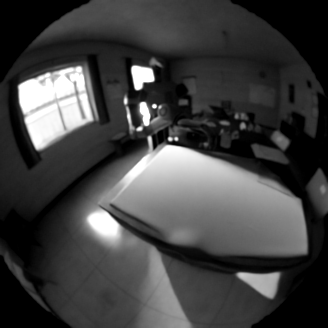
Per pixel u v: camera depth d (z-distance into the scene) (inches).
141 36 59.23
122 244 38.09
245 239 10.49
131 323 10.91
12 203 25.44
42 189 49.27
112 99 87.48
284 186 14.28
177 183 21.49
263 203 13.79
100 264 30.34
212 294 18.43
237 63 100.61
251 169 21.12
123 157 99.43
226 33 40.71
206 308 14.44
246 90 121.79
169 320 12.57
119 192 21.49
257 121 140.00
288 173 16.95
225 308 12.04
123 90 95.06
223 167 23.33
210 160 26.23
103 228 44.46
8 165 23.57
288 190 13.24
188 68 145.68
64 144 61.22
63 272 23.05
